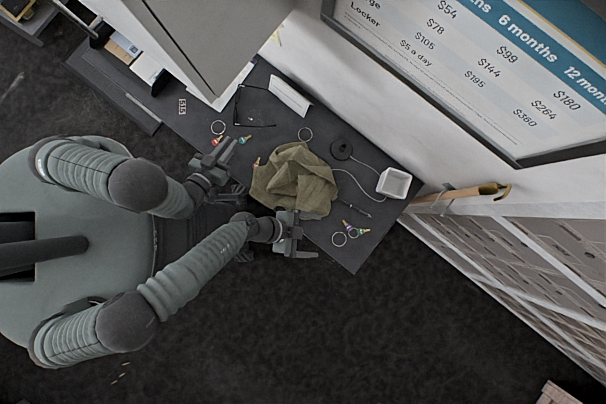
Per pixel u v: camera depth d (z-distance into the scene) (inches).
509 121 19.73
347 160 41.30
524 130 19.49
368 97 31.01
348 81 30.99
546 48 13.97
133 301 19.87
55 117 81.32
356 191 41.08
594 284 32.68
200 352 78.11
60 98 81.60
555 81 15.08
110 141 32.42
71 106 81.49
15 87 81.73
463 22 15.81
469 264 66.87
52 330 23.42
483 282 72.89
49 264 31.51
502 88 17.79
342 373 77.95
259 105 41.67
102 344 19.45
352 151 41.17
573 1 11.62
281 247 32.74
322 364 78.06
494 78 17.57
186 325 78.47
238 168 41.19
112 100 81.35
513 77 16.61
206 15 17.53
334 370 77.99
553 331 66.44
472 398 77.71
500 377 78.02
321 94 39.25
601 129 15.57
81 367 77.80
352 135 41.49
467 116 22.29
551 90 15.67
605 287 31.46
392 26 19.63
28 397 77.31
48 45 82.40
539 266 39.42
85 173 21.95
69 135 81.06
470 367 78.14
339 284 79.18
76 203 31.92
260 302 78.86
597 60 12.85
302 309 78.80
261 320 78.61
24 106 81.45
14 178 32.03
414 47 19.91
